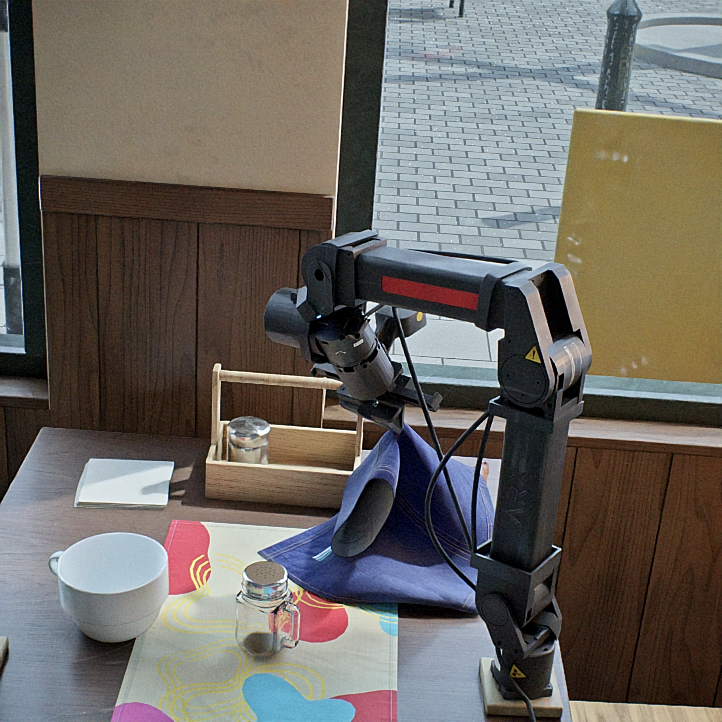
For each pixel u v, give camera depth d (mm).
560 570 1995
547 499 1279
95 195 1752
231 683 1368
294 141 1724
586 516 1953
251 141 1726
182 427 1910
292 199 1745
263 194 1744
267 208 1752
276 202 1748
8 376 1956
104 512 1661
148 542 1460
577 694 2093
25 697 1332
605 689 2087
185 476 1756
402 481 1564
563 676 1419
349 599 1507
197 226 1783
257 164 1739
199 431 1912
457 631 1480
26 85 1774
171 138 1728
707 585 1998
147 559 1464
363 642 1446
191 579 1535
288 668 1397
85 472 1742
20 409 1906
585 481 1928
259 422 1728
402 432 1516
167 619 1462
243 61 1682
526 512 1275
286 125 1715
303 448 1797
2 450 1936
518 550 1296
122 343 1856
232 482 1694
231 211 1755
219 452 1769
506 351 1210
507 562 1309
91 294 1826
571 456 1911
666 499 1936
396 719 1333
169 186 1745
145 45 1677
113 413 1904
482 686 1386
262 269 1802
